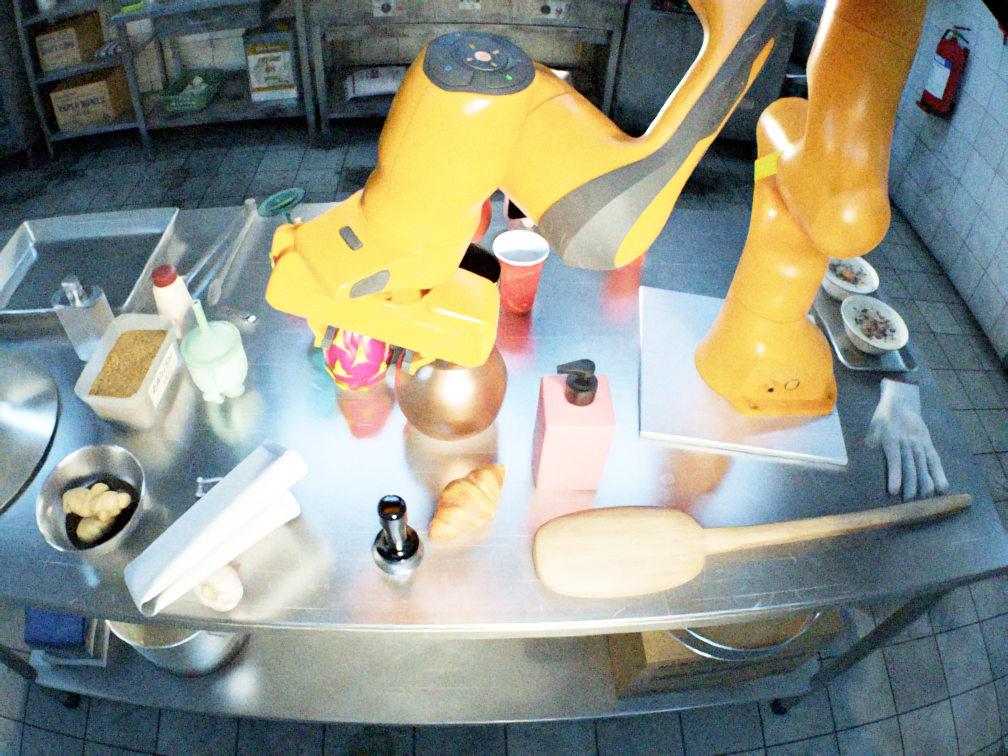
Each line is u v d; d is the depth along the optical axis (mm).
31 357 901
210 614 673
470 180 408
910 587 713
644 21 2476
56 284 1027
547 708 1199
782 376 850
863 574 726
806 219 626
